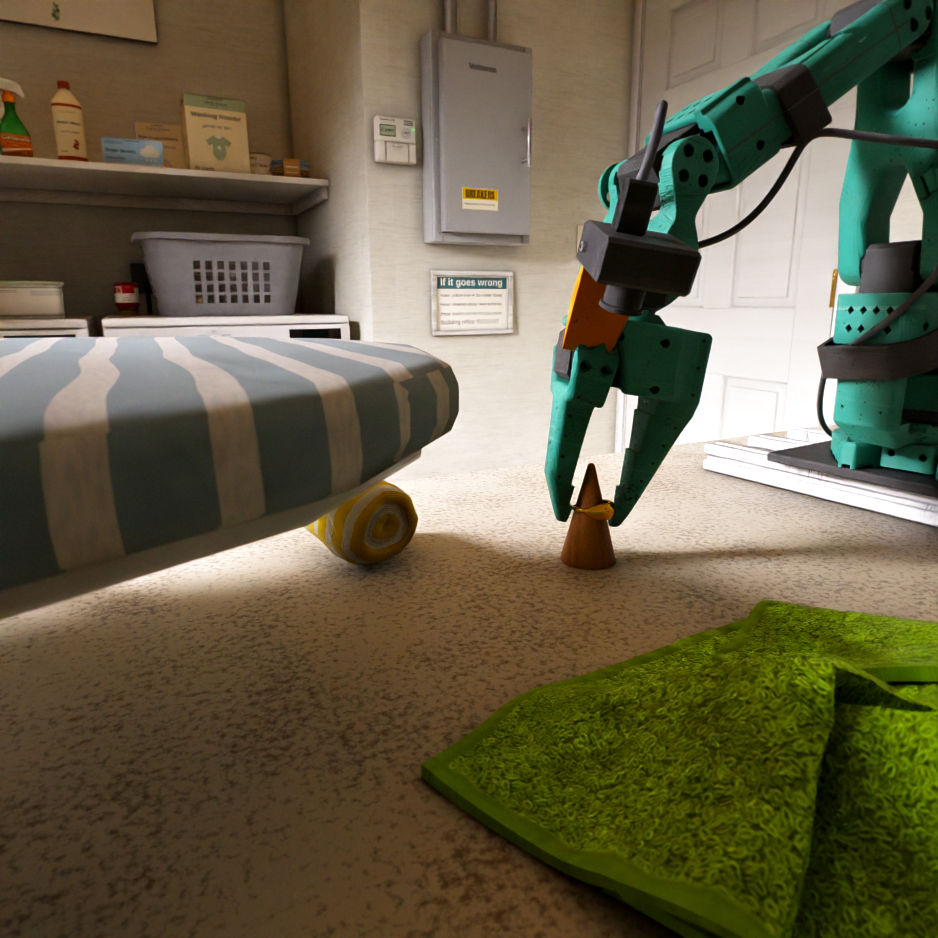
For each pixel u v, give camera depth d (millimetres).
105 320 1809
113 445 98
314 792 179
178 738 201
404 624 271
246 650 251
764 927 118
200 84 2499
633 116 2283
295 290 2204
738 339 2004
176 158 2325
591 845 151
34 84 2281
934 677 179
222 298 2684
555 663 241
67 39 2296
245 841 162
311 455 124
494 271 2175
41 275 2400
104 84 2368
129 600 294
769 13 1796
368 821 168
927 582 308
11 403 107
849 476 405
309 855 158
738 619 274
